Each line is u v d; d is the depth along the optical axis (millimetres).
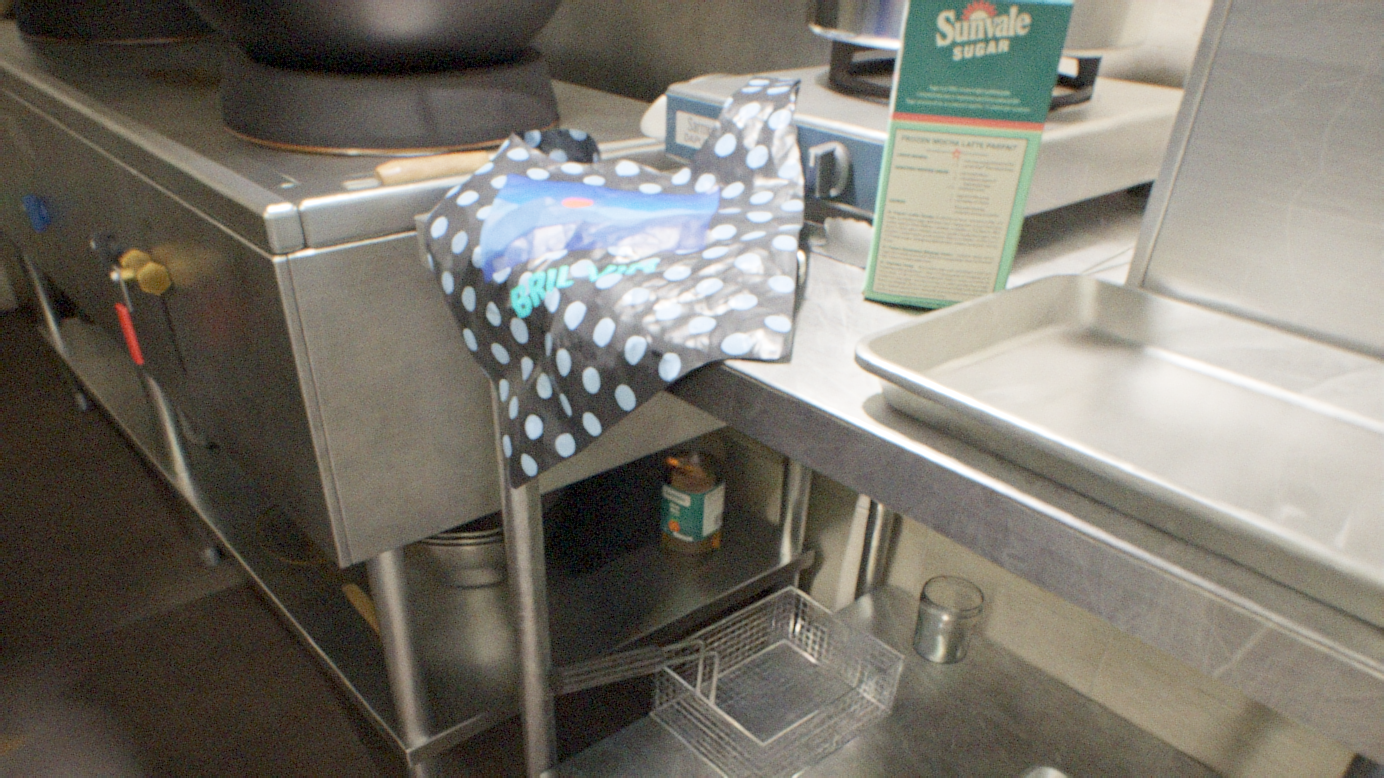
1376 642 366
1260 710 1148
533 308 687
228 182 805
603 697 1551
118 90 1303
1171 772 1166
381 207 803
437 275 768
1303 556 367
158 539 1889
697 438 1781
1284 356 537
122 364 2054
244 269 829
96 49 1580
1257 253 547
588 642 1343
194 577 1791
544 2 1045
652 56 1432
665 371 595
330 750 1446
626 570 1484
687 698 1256
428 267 807
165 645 1633
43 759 1421
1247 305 561
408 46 992
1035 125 564
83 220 1236
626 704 1539
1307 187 517
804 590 1711
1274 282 546
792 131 743
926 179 595
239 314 888
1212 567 405
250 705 1521
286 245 769
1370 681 360
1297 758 1136
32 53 1533
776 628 1620
